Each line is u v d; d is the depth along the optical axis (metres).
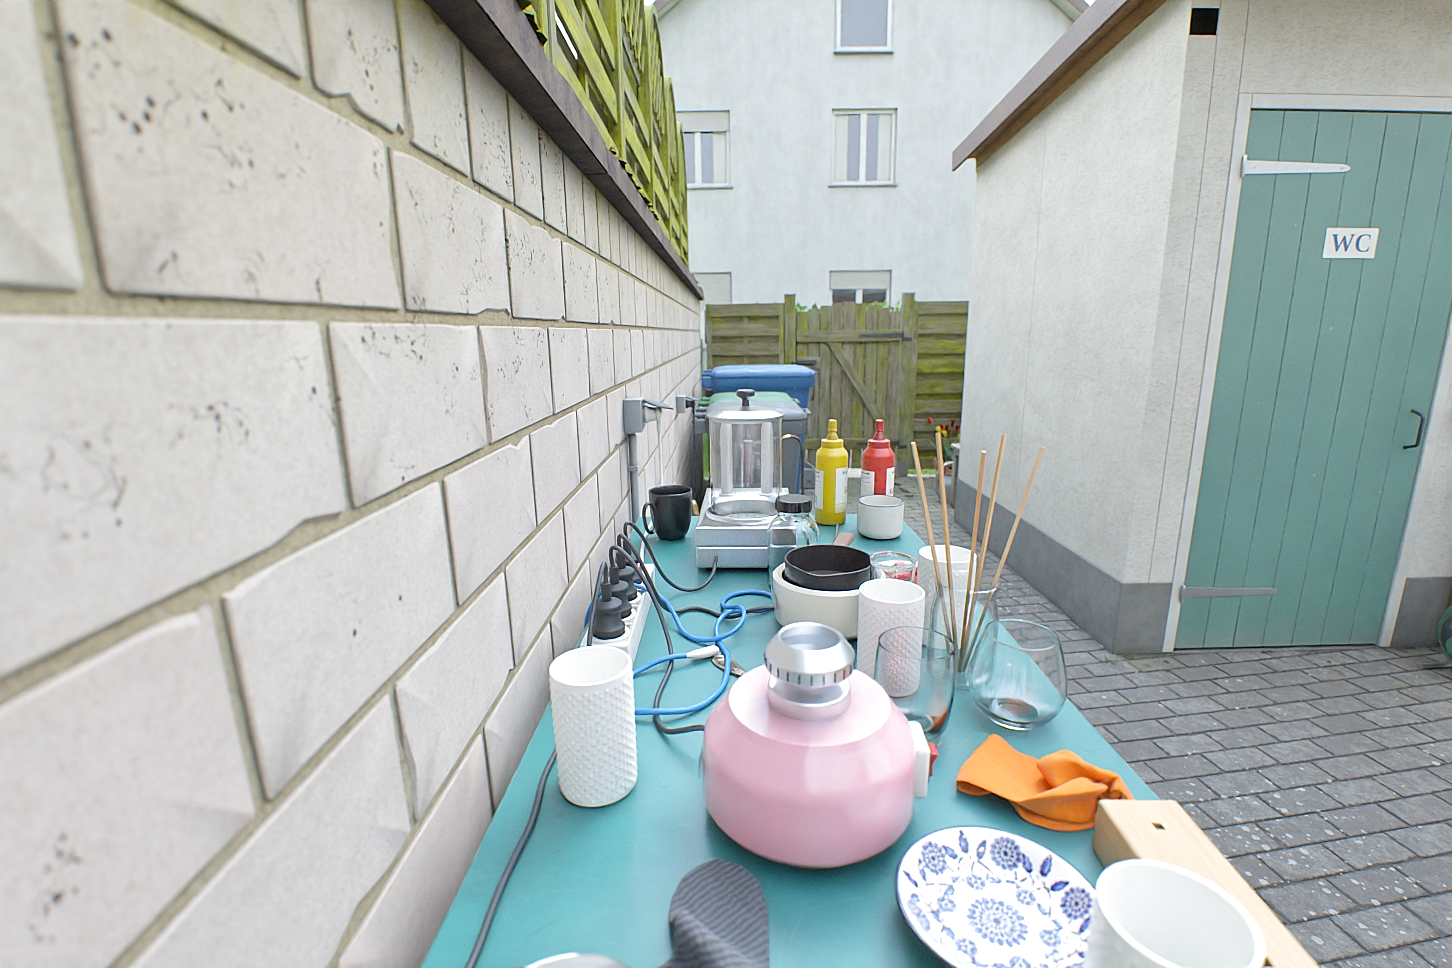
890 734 0.503
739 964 0.397
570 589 0.966
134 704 0.253
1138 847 0.451
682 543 1.280
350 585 0.406
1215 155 2.160
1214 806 1.734
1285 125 2.140
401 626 0.468
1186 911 0.338
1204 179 2.177
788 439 3.087
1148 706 2.210
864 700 0.536
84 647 0.236
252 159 0.322
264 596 0.329
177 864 0.271
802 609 0.844
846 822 0.468
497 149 0.674
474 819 0.593
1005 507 3.598
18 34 0.210
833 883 0.483
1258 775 1.848
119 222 0.249
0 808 0.203
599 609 0.782
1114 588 2.555
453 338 0.564
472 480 0.602
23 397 0.213
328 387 0.390
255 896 0.316
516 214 0.738
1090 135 2.674
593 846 0.522
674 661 0.819
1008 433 3.546
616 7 1.888
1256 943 0.296
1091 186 2.679
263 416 0.330
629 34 2.288
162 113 0.268
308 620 0.364
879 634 0.702
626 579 0.895
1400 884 1.457
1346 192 2.185
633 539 1.310
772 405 3.212
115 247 0.247
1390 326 2.284
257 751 0.323
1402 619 2.530
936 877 0.469
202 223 0.290
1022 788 0.566
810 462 5.793
